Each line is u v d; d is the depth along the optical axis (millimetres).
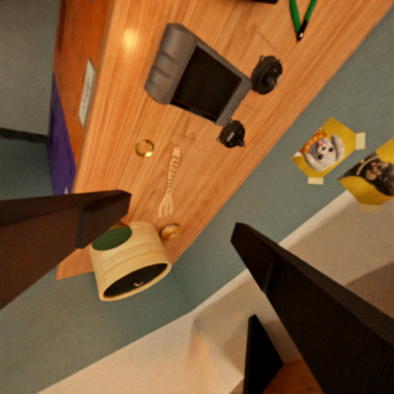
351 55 482
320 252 537
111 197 55
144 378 694
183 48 322
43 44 911
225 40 383
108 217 51
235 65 433
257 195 675
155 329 813
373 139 455
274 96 563
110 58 318
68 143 675
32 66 947
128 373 681
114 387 641
